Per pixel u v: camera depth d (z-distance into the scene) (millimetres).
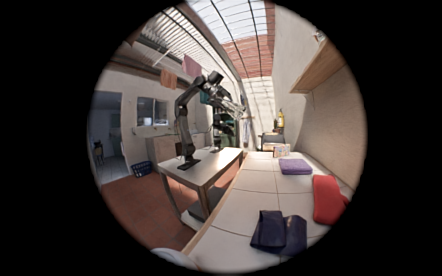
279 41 847
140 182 1201
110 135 2073
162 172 530
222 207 255
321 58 175
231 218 206
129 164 1352
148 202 804
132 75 1238
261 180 404
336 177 236
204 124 3667
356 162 136
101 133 1733
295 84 492
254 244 112
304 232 93
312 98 530
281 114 1585
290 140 1244
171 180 1502
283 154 686
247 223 182
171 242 377
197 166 561
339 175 231
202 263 65
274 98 2562
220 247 111
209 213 400
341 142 253
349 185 143
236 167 2158
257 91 2763
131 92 1341
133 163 1456
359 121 129
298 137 923
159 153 1717
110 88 814
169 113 2569
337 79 212
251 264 62
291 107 1123
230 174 1832
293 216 150
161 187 1226
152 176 1521
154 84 1916
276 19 537
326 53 136
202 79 430
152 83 1848
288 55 763
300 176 363
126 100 1260
